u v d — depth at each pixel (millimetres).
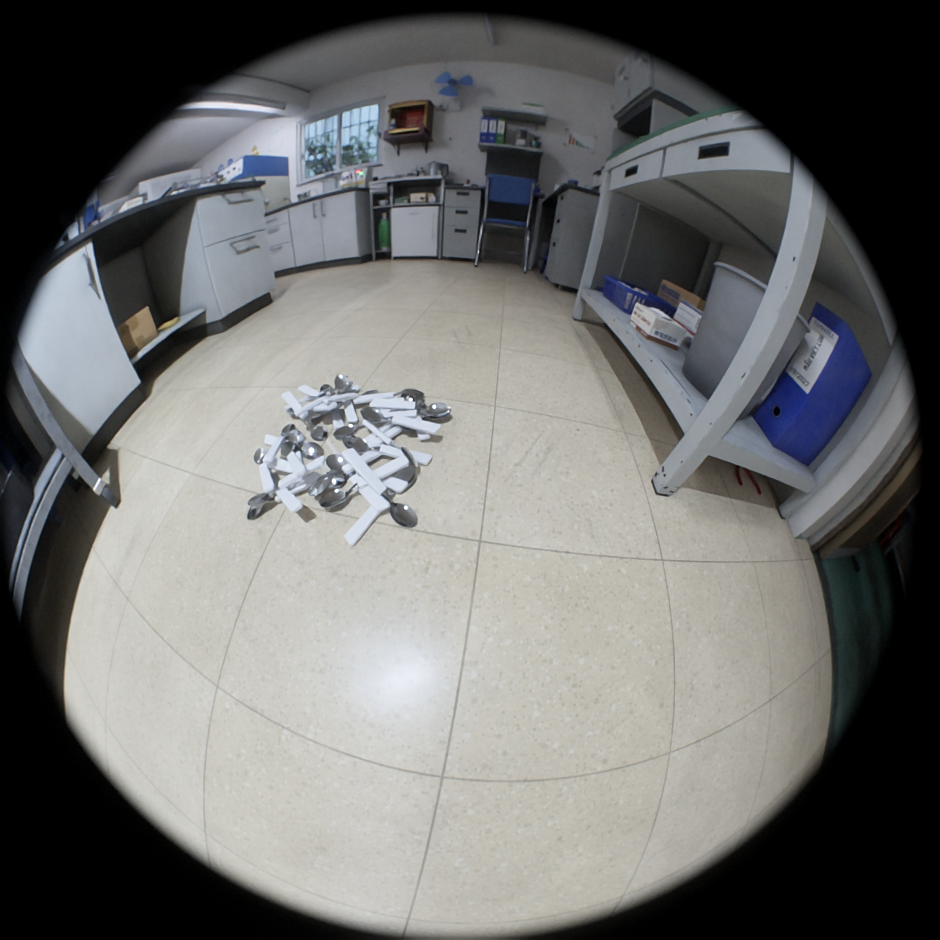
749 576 303
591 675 241
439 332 774
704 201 227
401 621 280
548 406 553
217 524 325
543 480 423
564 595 307
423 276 1417
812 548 310
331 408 435
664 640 259
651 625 275
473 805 142
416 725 205
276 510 355
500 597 305
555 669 249
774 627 225
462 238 1789
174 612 221
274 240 1631
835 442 214
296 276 1850
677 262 689
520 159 1264
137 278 452
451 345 713
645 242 681
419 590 305
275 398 534
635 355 516
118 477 343
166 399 560
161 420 488
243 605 259
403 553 334
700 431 305
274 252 1740
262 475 363
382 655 253
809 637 173
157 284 588
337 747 175
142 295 549
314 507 365
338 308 965
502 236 2094
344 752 172
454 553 339
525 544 352
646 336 533
